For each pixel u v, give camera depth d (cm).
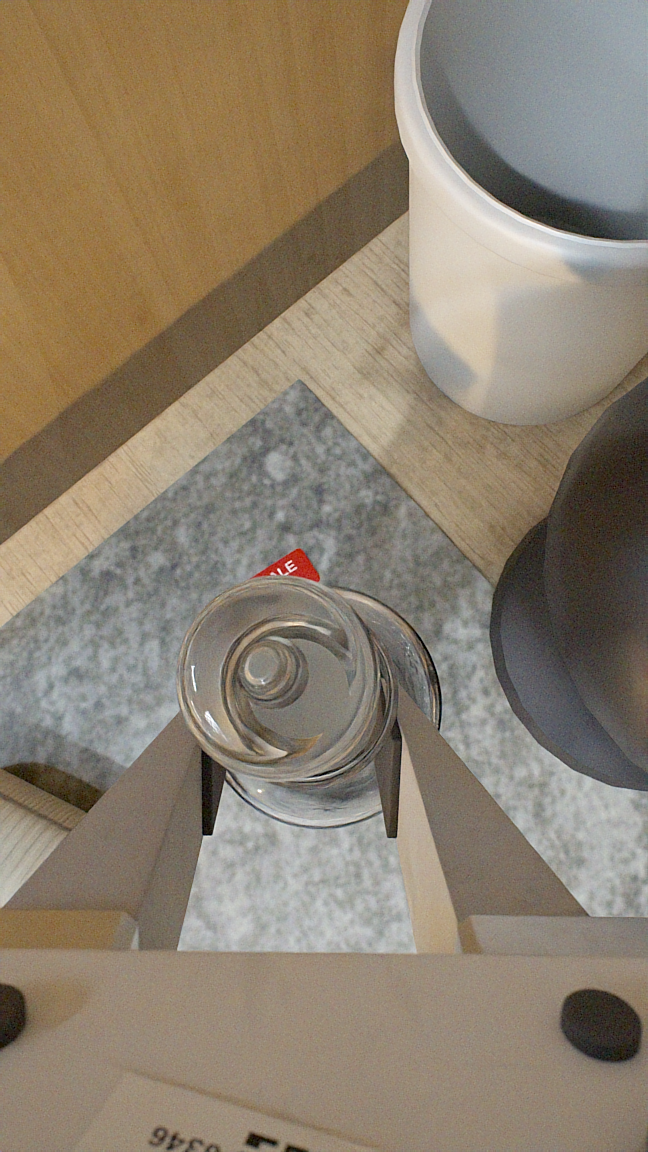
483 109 31.1
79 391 43.0
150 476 37.2
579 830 33.3
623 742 21.1
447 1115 5.6
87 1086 5.7
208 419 37.6
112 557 36.4
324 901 33.3
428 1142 5.4
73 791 34.6
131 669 35.5
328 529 36.2
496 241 22.8
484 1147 5.3
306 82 36.5
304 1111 5.6
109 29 27.5
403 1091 5.8
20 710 35.4
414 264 30.8
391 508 36.2
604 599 19.9
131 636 35.7
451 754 14.2
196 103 32.9
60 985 6.7
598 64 29.8
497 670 34.0
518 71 30.0
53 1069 5.9
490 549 35.8
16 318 35.4
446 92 28.5
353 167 44.5
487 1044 6.2
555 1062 6.0
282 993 6.7
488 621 35.1
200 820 15.2
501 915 9.0
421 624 35.2
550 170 35.1
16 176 29.6
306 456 36.9
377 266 38.6
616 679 20.0
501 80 30.1
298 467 36.8
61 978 6.8
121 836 11.2
